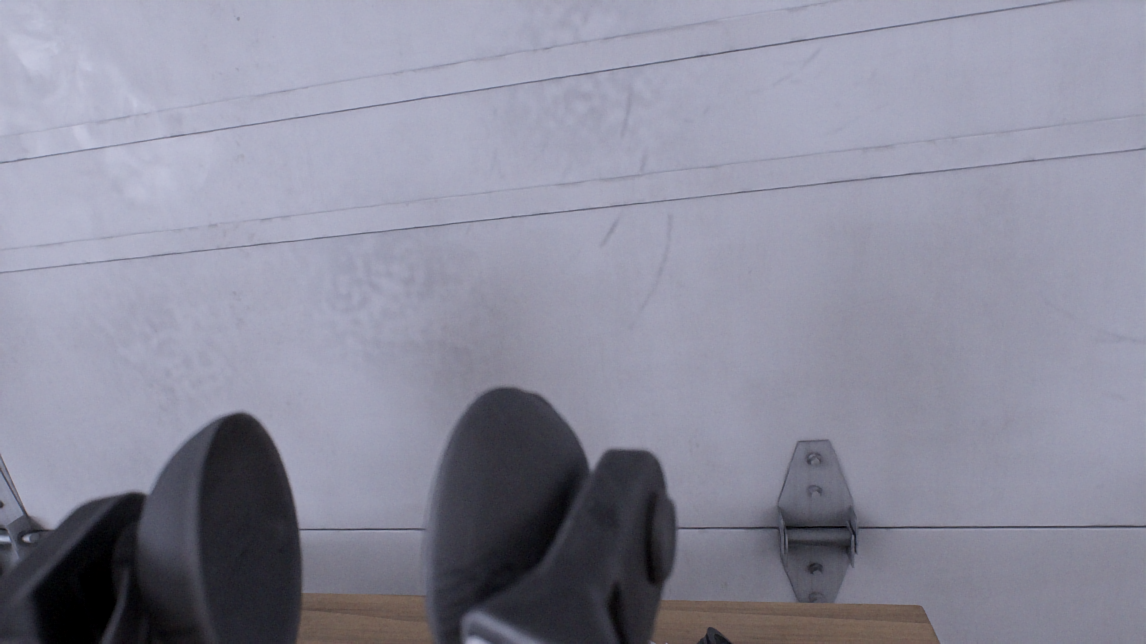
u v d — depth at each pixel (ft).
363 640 1.406
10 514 2.387
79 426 2.197
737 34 1.459
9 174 1.923
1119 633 1.768
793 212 1.566
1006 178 1.462
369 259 1.805
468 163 1.668
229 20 1.657
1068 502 1.678
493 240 1.723
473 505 0.244
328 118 1.695
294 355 1.952
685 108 1.533
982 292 1.549
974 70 1.405
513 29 1.544
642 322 1.724
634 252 1.667
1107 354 1.545
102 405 2.149
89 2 1.708
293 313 1.905
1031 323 1.552
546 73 1.558
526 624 0.184
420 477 2.016
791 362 1.688
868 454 1.732
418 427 1.957
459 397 1.898
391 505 2.071
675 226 1.627
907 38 1.408
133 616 0.266
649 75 1.524
